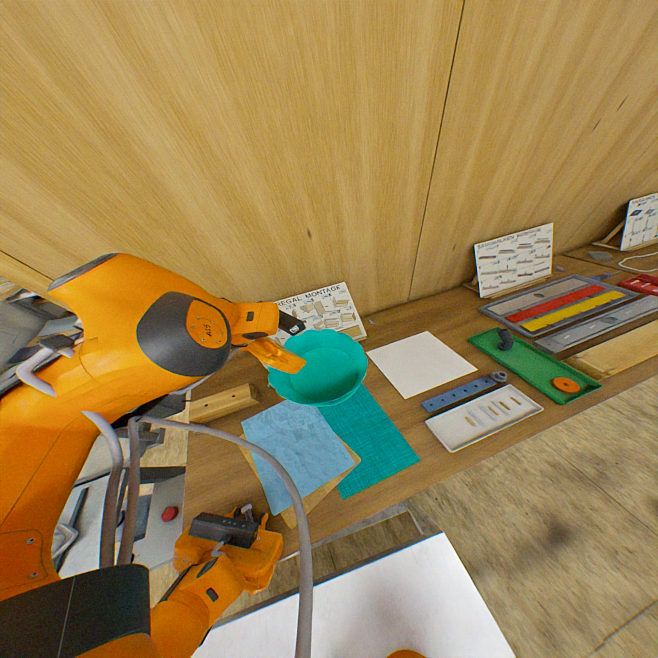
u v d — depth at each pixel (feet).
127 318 0.531
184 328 0.555
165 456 4.388
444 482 3.511
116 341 0.499
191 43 1.002
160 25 0.942
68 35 0.890
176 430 4.791
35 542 0.387
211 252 1.768
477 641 1.246
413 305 3.297
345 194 1.781
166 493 2.543
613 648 2.282
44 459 0.478
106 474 2.146
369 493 1.635
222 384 2.601
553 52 1.519
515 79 1.566
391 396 2.211
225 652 1.323
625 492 3.161
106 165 1.202
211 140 1.269
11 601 0.227
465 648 1.234
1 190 1.142
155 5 0.904
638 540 2.809
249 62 1.100
